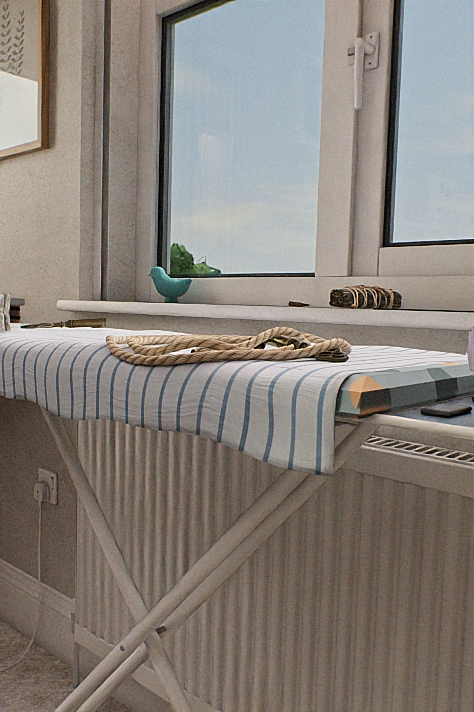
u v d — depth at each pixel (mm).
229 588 1155
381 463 937
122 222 1673
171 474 1247
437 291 1151
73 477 1003
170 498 1252
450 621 876
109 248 1649
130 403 620
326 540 1009
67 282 1622
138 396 610
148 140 1657
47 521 1733
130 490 1336
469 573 856
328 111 1289
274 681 1093
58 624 1685
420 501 904
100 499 1408
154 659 889
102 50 1551
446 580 878
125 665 1000
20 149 1702
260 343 654
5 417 1863
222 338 814
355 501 975
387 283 1217
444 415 476
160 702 1417
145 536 1309
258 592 1109
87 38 1552
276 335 672
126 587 928
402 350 773
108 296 1658
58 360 710
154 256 1680
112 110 1623
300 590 1054
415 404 525
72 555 1659
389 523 933
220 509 1162
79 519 1465
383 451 934
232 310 1201
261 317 1156
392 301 1141
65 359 701
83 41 1545
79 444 1461
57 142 1627
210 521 1182
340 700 1004
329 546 1006
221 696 1187
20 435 1810
